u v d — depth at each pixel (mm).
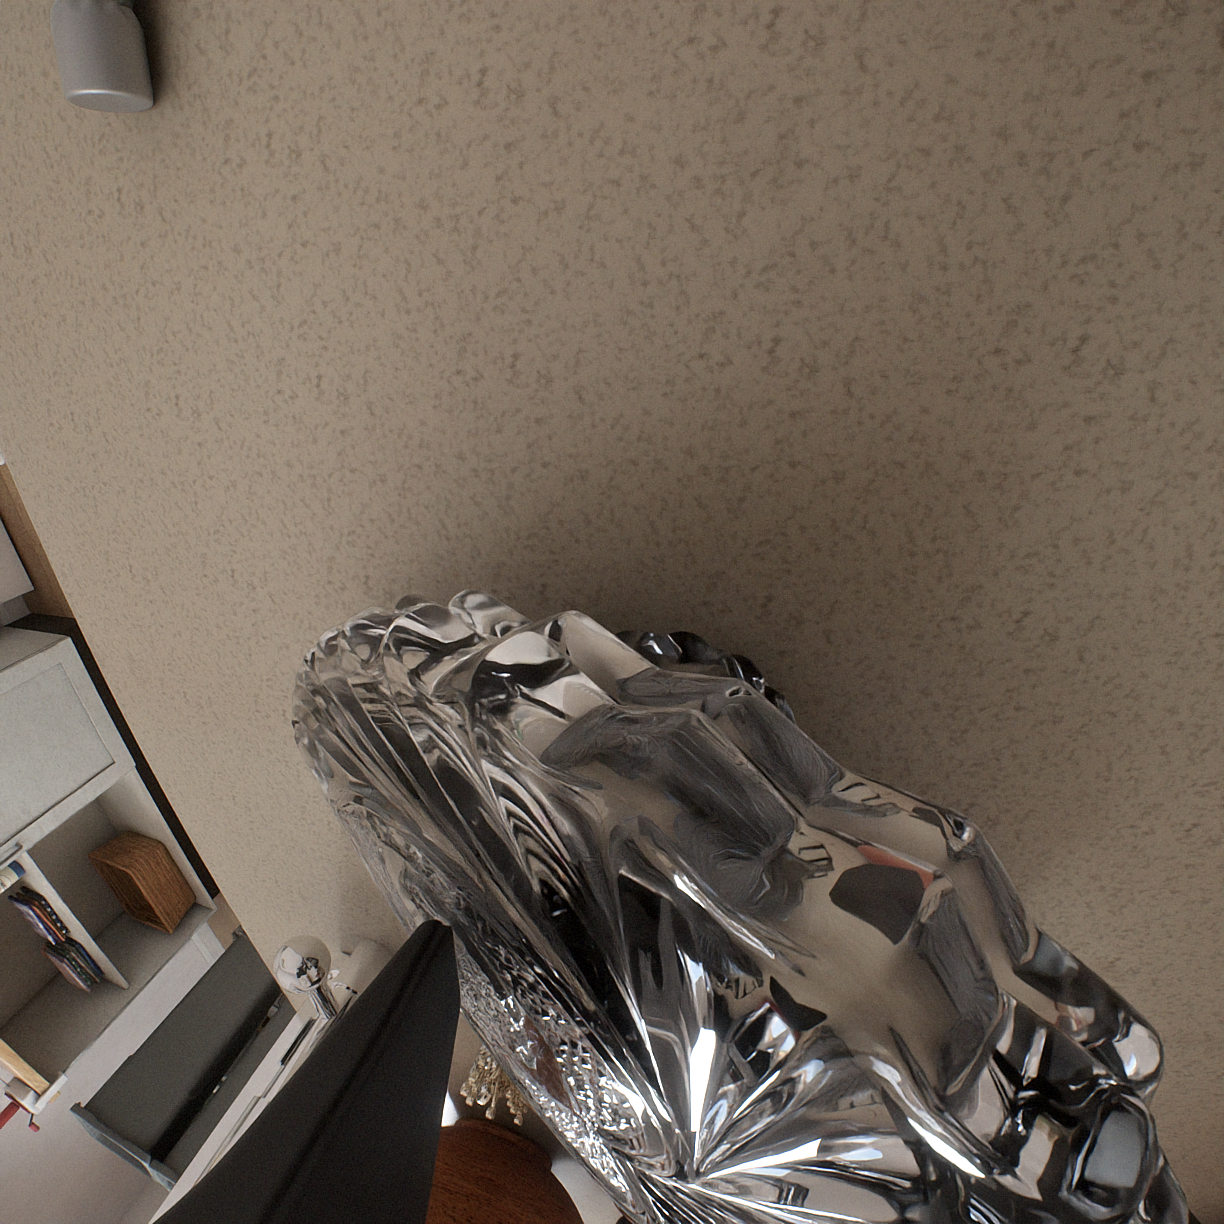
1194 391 66
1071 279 65
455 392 95
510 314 87
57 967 1920
